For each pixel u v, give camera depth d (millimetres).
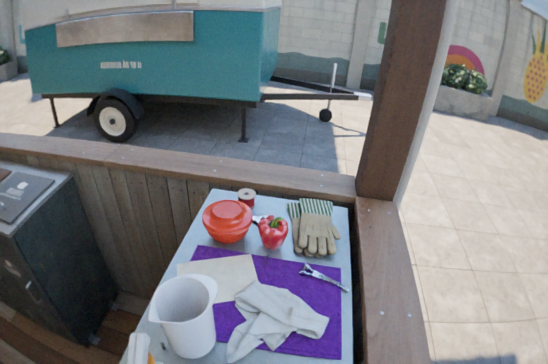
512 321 1703
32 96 4953
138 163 1196
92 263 1471
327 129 4165
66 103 4551
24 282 1077
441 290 1972
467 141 4364
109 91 3094
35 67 3077
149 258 1534
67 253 1262
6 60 6179
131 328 1579
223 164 1236
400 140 977
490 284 2008
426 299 1906
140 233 1435
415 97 890
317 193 1131
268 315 682
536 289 1925
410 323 680
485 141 4484
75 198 1296
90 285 1458
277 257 868
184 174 1171
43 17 2703
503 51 5033
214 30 2806
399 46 815
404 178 1231
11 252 951
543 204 3022
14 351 1220
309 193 1136
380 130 969
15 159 1312
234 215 859
